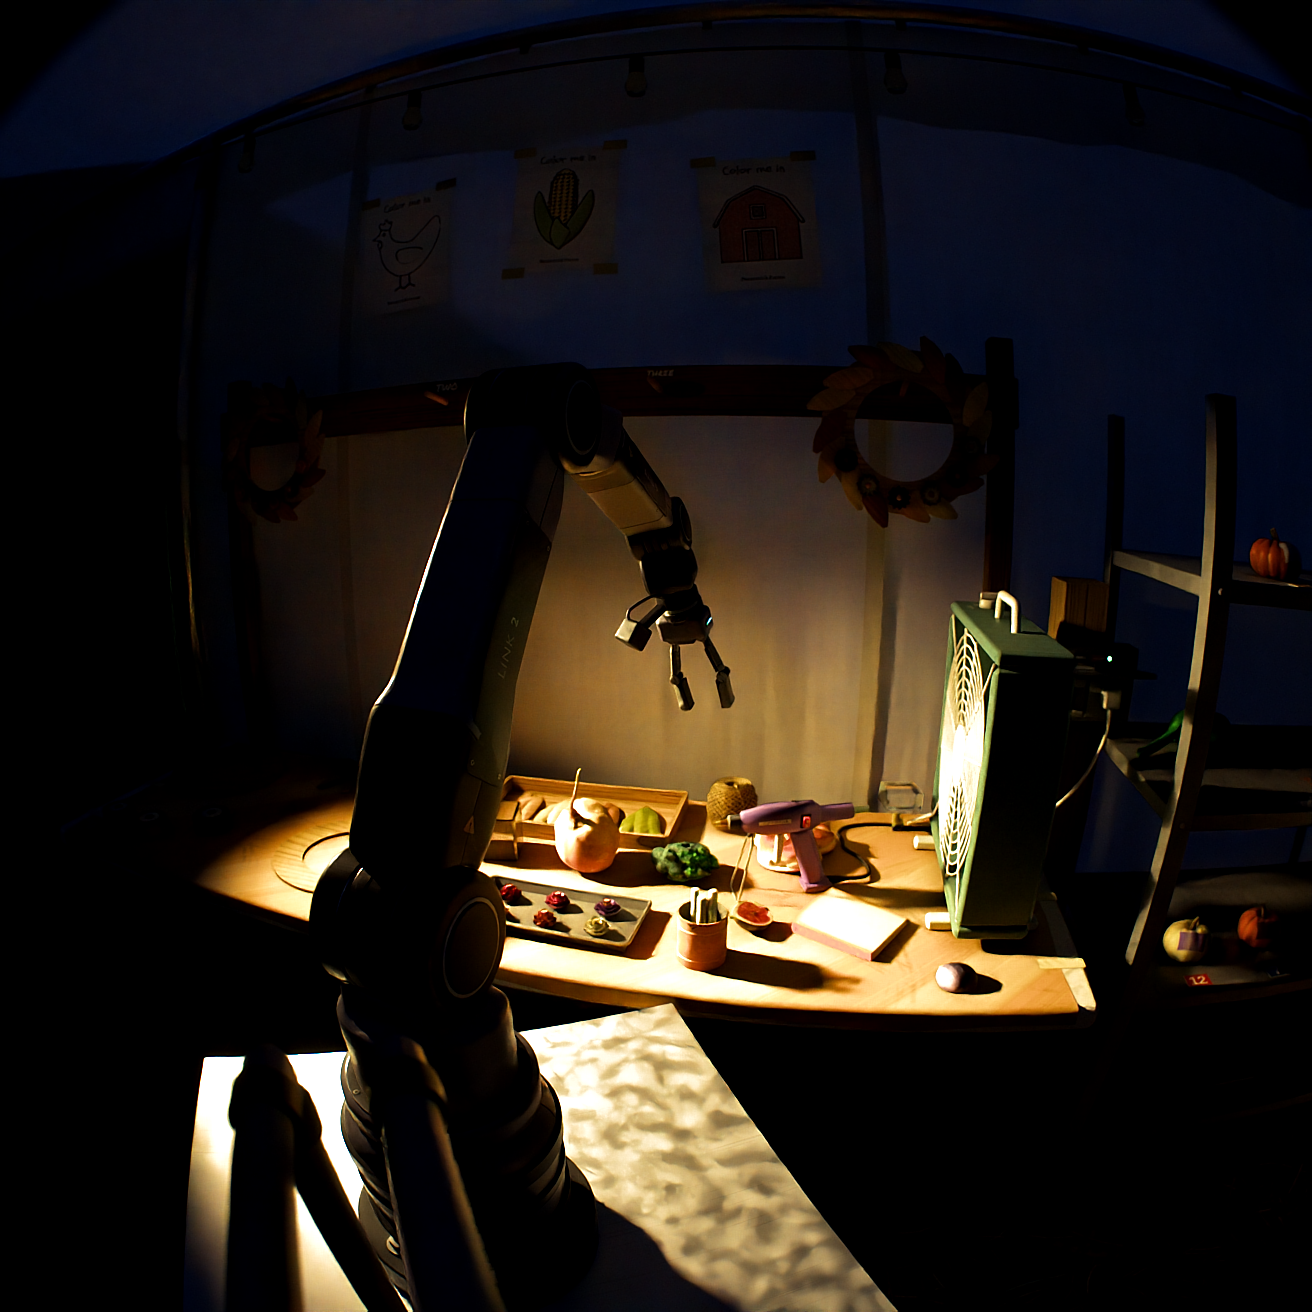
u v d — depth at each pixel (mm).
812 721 1473
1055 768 869
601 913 1060
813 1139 1421
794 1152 1380
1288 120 918
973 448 1159
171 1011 1654
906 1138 1390
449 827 421
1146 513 1237
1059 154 1113
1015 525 1306
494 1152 422
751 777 1524
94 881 2236
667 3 1190
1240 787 926
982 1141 1340
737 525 1426
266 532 1659
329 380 1538
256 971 1884
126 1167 1064
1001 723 874
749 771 1522
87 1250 791
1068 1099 1098
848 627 1418
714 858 1181
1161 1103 1016
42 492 3647
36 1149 991
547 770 1614
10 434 3442
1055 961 893
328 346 1522
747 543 1429
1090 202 1122
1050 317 1204
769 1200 562
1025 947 938
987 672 1229
